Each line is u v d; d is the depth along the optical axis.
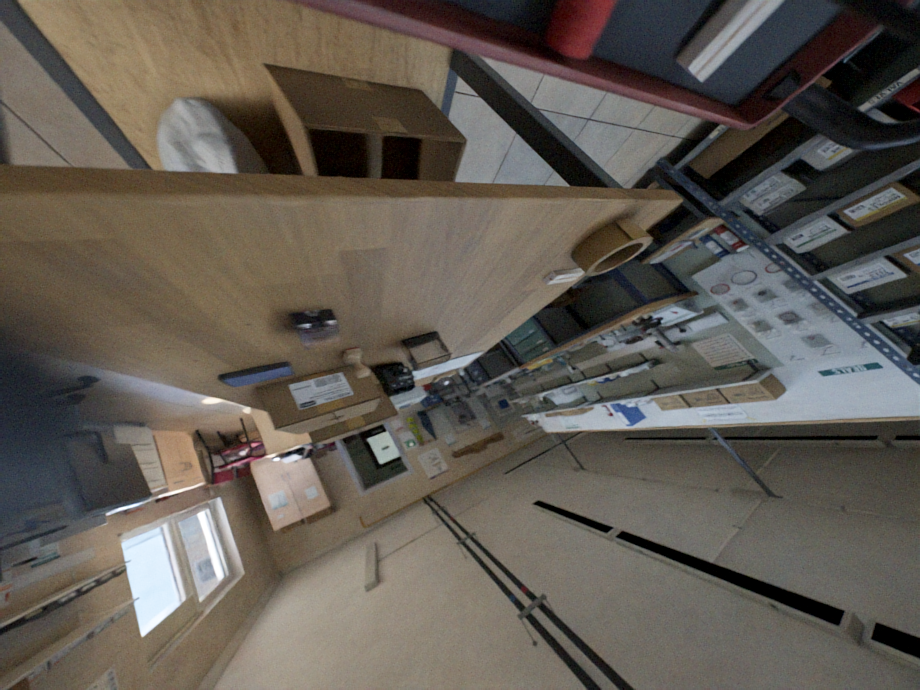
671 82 0.215
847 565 1.375
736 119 0.257
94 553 1.923
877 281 1.029
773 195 1.154
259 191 0.171
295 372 0.507
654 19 0.167
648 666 1.266
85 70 0.401
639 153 1.281
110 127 0.477
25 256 0.154
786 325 1.494
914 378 1.035
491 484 4.642
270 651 2.404
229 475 3.306
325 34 0.453
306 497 4.312
